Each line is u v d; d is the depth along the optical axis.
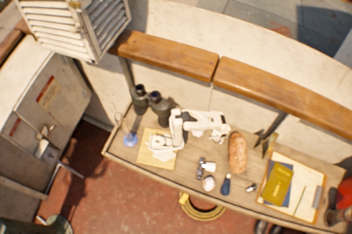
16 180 1.254
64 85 1.055
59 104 1.061
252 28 0.733
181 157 0.868
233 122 1.028
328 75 0.712
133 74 1.027
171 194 1.627
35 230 1.100
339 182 0.779
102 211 1.565
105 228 1.504
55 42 0.674
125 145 0.892
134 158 0.870
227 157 0.863
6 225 0.776
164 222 1.531
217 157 0.864
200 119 0.691
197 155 0.871
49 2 0.499
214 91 0.889
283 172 0.807
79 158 1.761
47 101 0.961
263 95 0.684
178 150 0.882
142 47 0.784
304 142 0.905
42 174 1.556
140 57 0.773
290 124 0.738
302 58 0.724
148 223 1.528
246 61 0.833
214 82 0.727
